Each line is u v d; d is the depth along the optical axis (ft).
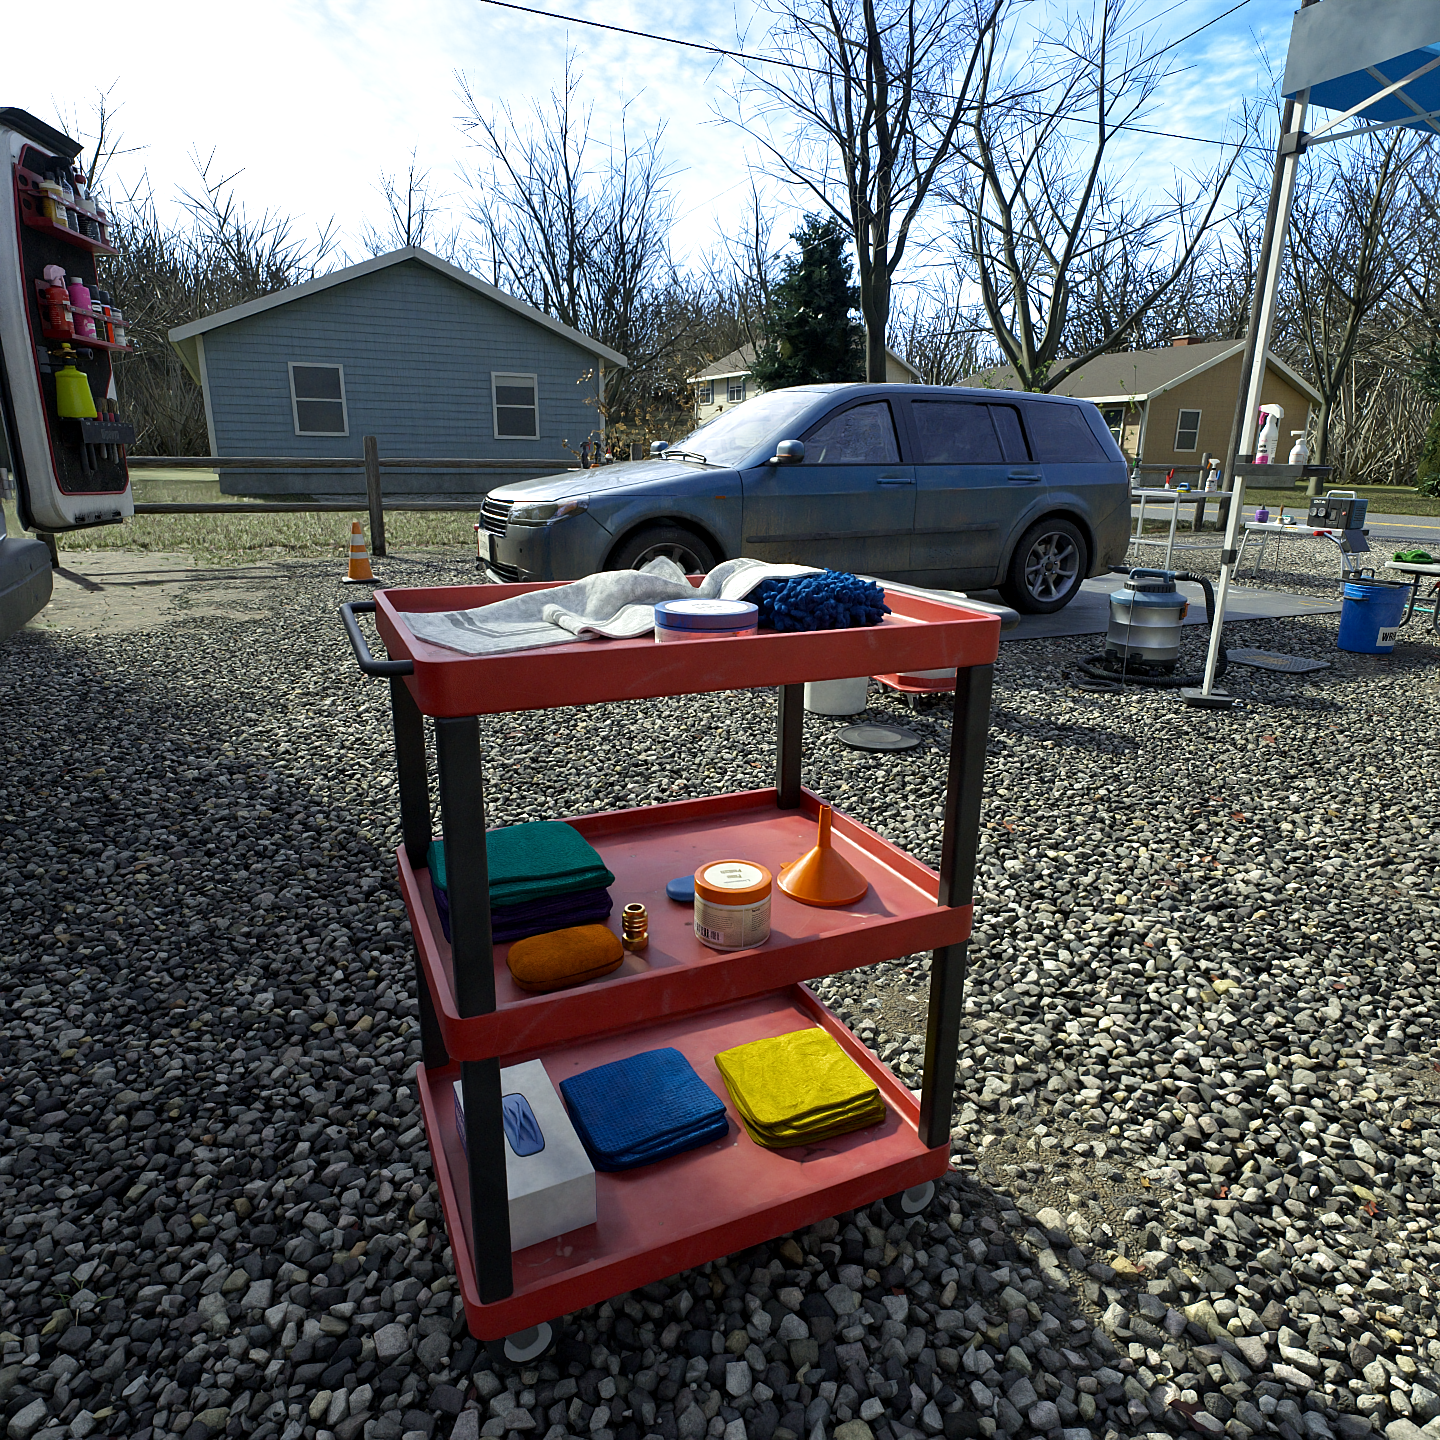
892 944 3.605
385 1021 5.833
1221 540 40.230
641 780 10.097
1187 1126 4.997
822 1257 4.157
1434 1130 4.976
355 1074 5.333
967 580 19.780
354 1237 4.212
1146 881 7.828
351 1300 3.921
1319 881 7.928
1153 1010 6.052
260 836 8.516
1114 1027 5.817
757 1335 3.794
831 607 3.587
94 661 15.144
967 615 3.592
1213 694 13.540
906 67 60.256
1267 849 8.509
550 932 3.435
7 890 7.398
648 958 3.487
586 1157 3.739
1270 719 12.727
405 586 23.821
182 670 14.685
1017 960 6.637
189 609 19.961
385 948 6.670
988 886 7.712
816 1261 4.133
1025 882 7.815
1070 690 14.205
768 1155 4.104
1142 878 7.920
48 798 9.286
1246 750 11.461
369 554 30.594
